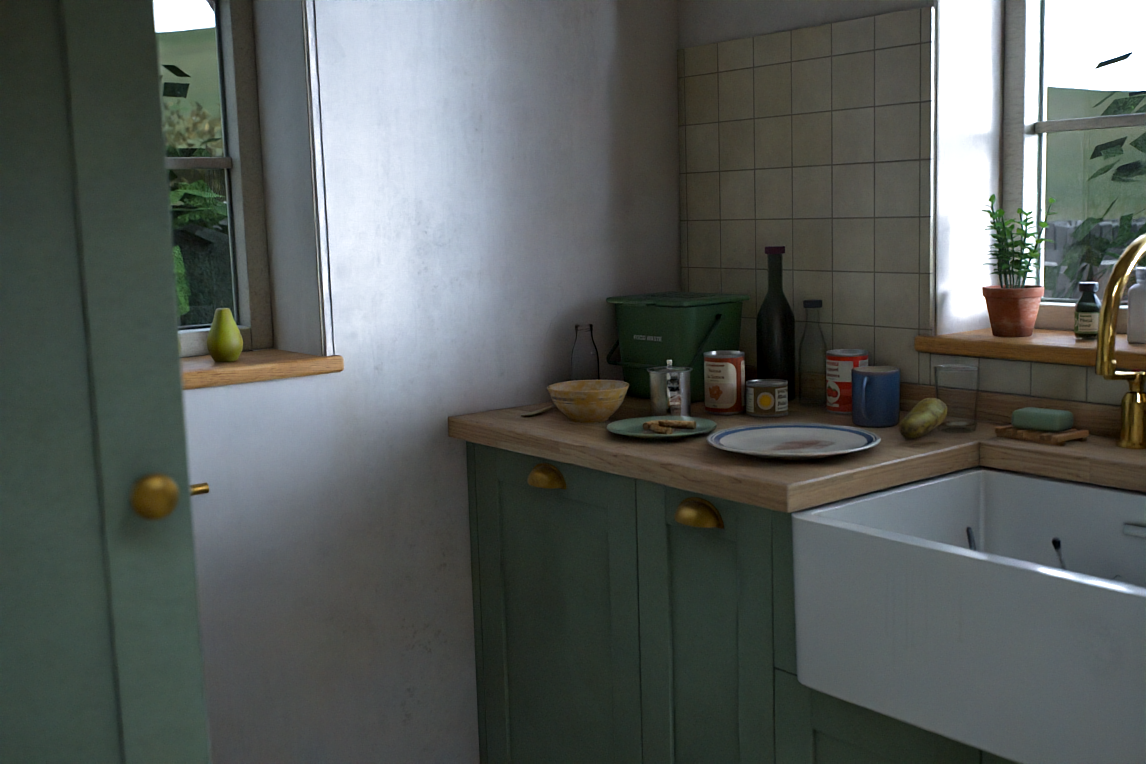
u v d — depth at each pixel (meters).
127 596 1.043
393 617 2.409
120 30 0.997
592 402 2.280
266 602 2.245
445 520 2.463
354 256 2.291
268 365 2.183
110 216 1.007
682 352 2.478
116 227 1.010
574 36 2.551
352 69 2.257
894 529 1.897
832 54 2.388
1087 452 1.916
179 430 1.051
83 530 1.028
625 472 2.033
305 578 2.289
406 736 2.449
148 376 1.034
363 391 2.327
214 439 2.160
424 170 2.365
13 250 0.980
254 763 2.257
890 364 2.360
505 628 2.442
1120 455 1.887
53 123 0.986
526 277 2.531
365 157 2.288
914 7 2.252
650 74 2.683
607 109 2.620
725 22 2.612
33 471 1.004
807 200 2.474
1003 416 2.175
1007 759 1.574
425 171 2.367
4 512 0.996
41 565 1.014
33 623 1.015
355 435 2.325
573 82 2.560
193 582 1.070
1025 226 2.193
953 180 2.285
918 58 2.241
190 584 1.069
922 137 2.252
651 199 2.715
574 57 2.556
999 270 2.240
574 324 2.615
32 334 0.993
